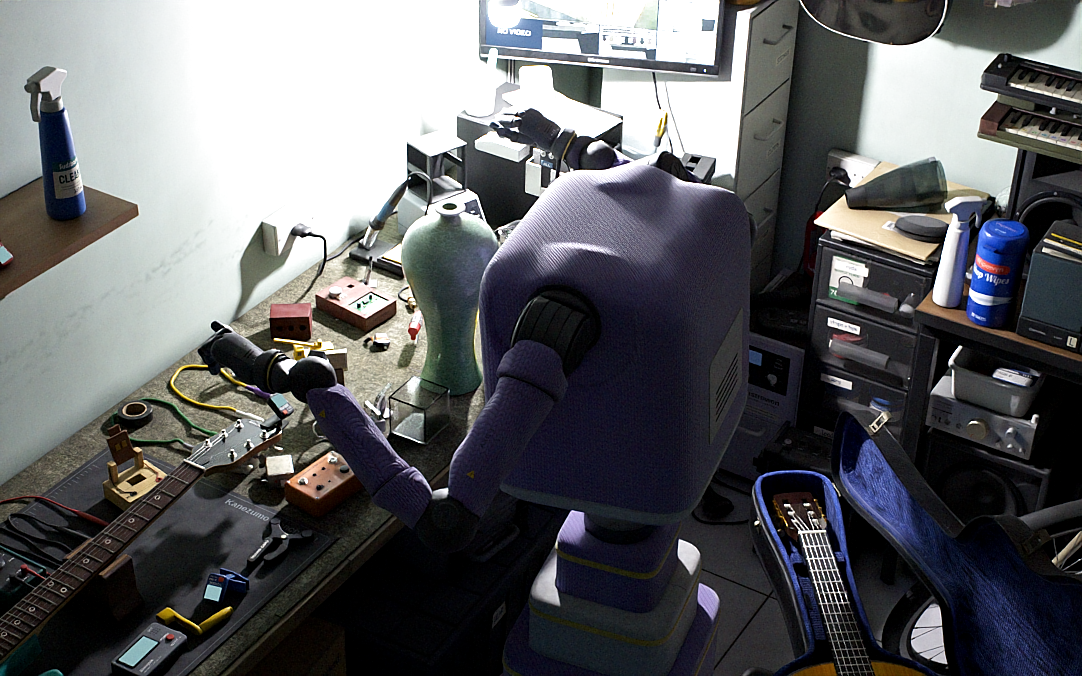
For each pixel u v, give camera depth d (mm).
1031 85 3595
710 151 4018
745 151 4019
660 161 3038
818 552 3264
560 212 2873
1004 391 3747
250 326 3454
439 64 3839
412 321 3380
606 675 3174
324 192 3609
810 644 3087
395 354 3386
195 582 2836
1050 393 3851
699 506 4306
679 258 2736
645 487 2824
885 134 4110
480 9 3880
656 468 2799
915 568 3166
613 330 2703
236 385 3290
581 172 2999
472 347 3267
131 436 3154
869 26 3785
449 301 3139
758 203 4193
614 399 2754
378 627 3388
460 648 3445
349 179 3673
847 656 3041
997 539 2956
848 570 3250
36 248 2706
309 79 3446
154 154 3118
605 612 3129
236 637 2739
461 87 3948
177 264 3268
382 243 3694
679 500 2836
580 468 2850
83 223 2771
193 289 3332
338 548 2917
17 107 2801
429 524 2571
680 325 2673
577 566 3124
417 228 3139
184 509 2985
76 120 2924
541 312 2646
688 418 2766
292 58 3379
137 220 3133
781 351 4120
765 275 4391
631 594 3113
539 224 2845
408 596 3462
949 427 3853
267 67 3320
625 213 2859
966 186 4001
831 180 4201
